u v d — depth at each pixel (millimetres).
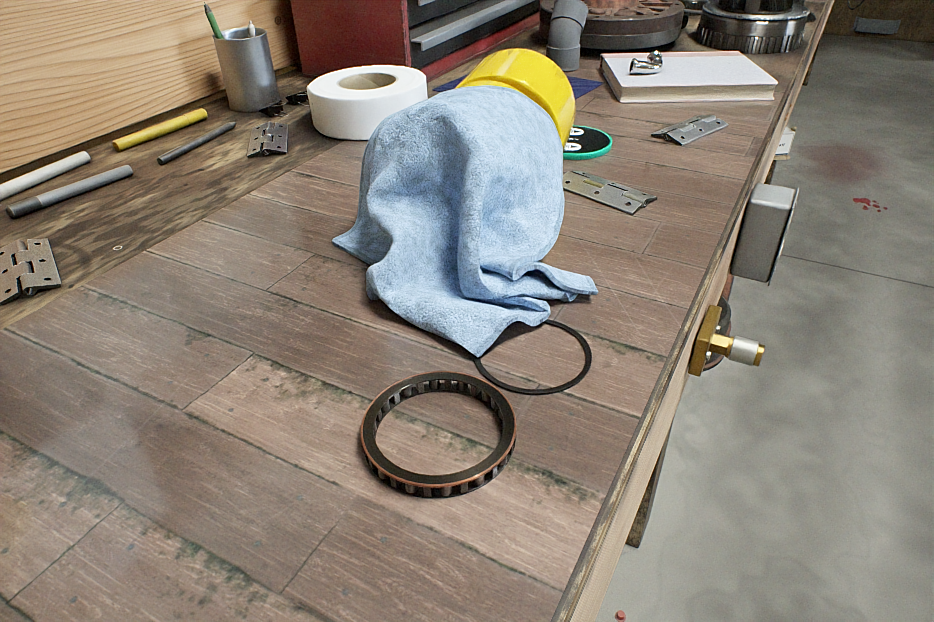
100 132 828
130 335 494
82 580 327
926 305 2039
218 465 387
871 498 1449
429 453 391
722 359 1839
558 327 490
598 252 579
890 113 3461
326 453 392
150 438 406
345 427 410
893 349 1868
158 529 351
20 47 720
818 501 1445
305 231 623
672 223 620
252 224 637
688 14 1369
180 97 918
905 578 1291
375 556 334
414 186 531
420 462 385
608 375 444
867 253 2302
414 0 927
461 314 471
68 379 453
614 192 659
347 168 744
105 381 451
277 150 784
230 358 468
